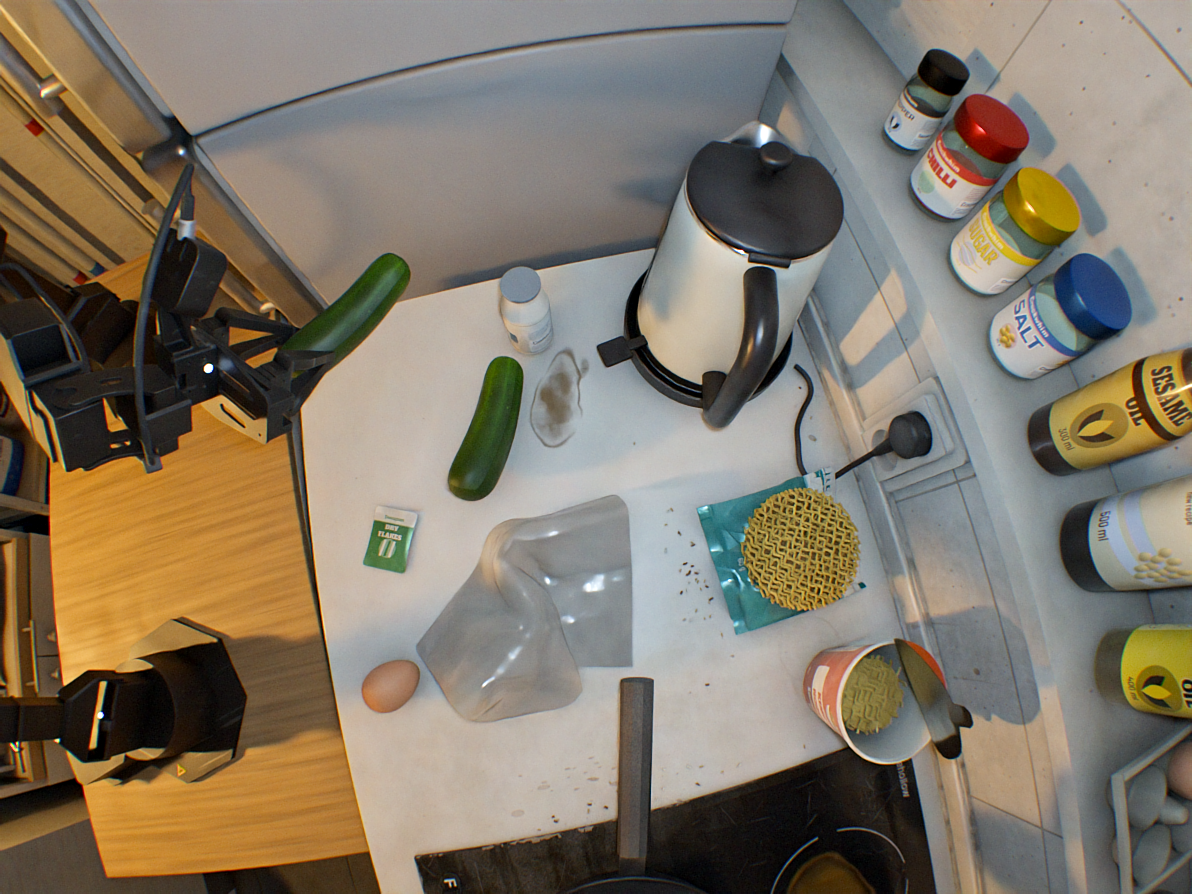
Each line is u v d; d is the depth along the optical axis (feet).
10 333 0.751
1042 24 0.884
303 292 1.921
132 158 3.066
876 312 1.425
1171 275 0.803
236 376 1.075
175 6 0.798
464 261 2.017
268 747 1.820
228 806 1.741
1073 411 0.941
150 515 2.064
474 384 1.749
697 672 1.510
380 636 1.527
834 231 1.090
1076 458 0.961
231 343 2.295
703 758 1.441
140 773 1.751
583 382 1.753
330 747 1.832
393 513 1.621
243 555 2.028
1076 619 0.978
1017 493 1.059
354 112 1.246
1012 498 1.056
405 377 1.755
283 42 0.987
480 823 1.382
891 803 1.375
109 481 2.103
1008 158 0.994
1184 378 0.676
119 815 1.688
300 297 1.931
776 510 1.470
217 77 1.001
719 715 1.475
